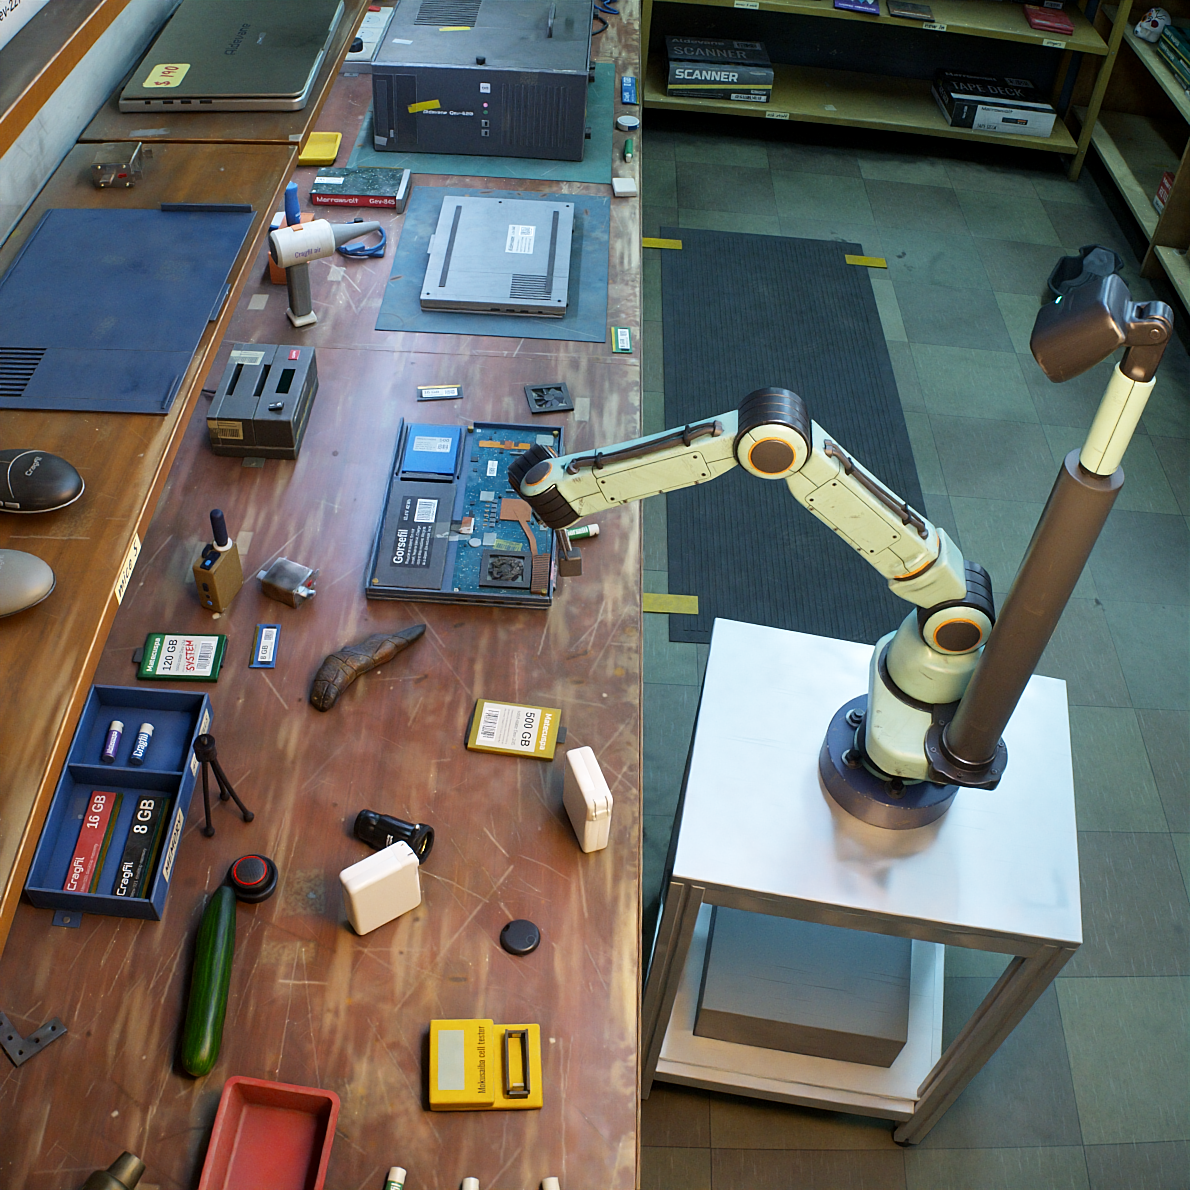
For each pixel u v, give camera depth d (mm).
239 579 1532
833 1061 1789
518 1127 1116
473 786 1370
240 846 1297
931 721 1288
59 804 1281
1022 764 1488
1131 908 2158
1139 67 4086
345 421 1770
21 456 918
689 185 3786
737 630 1606
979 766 1234
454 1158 1091
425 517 1619
